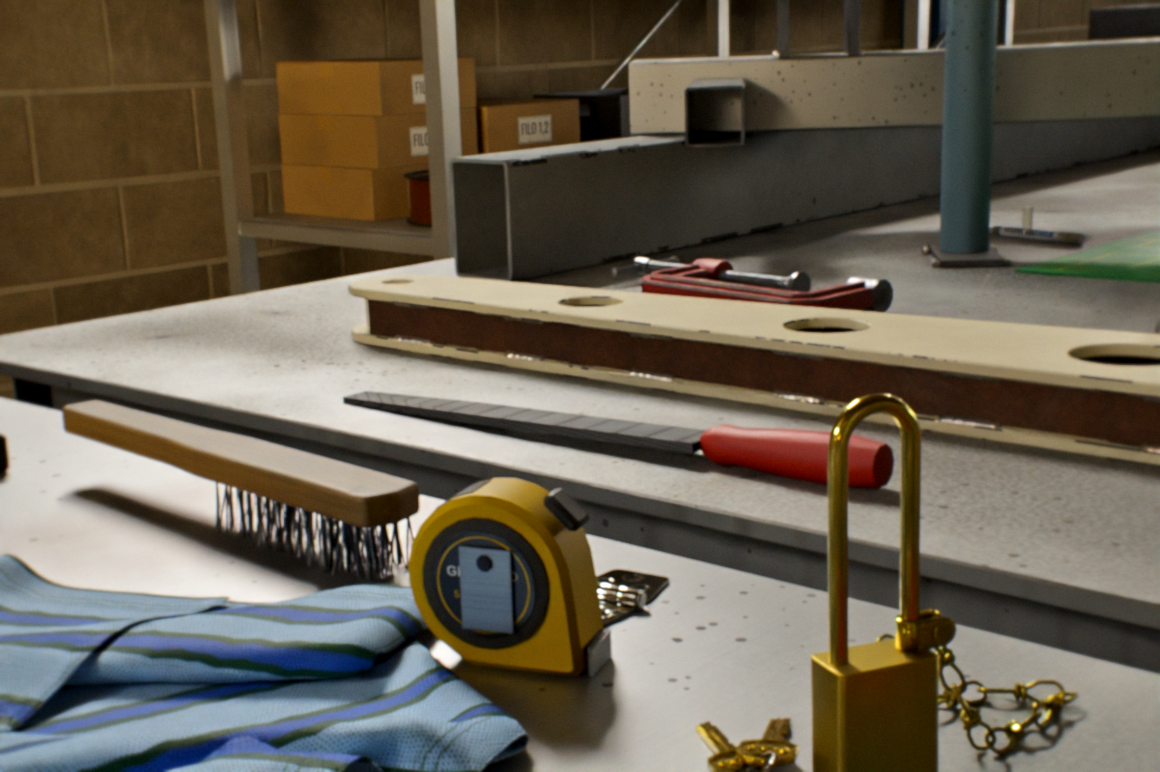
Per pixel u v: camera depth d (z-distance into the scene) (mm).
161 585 760
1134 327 1287
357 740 549
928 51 1816
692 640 672
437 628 651
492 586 634
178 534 835
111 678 636
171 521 858
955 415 983
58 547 822
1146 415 908
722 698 615
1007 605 793
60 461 985
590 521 964
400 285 1313
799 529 815
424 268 1715
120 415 913
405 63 3515
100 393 1209
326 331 1376
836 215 2037
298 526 790
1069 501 846
